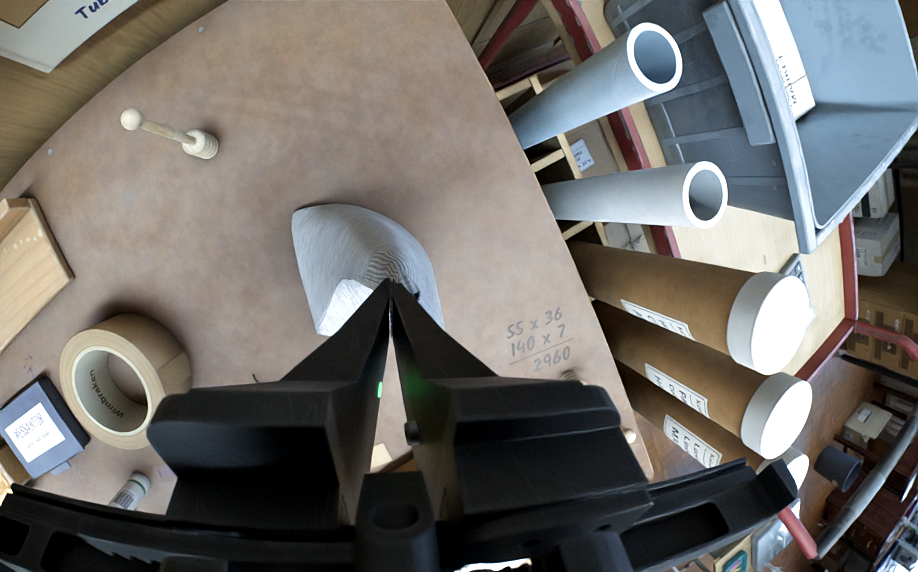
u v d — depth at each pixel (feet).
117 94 0.746
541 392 0.177
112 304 0.850
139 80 0.755
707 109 0.973
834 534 1.108
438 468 0.220
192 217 0.864
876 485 1.127
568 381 0.185
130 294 0.859
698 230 1.428
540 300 1.114
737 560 3.349
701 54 0.870
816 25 1.146
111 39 0.630
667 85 0.644
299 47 0.837
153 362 0.777
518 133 1.251
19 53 0.417
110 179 0.788
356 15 0.848
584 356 1.189
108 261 0.827
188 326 0.914
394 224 0.813
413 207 0.983
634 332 1.311
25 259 0.724
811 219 0.774
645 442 4.826
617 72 0.669
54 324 0.811
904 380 4.303
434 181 0.980
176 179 0.835
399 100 0.919
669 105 1.128
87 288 0.823
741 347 0.682
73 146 0.739
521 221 1.053
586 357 1.191
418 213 0.989
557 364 1.173
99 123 0.749
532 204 1.049
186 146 0.754
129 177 0.802
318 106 0.880
